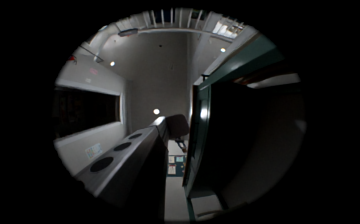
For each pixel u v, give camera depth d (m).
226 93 0.265
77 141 0.632
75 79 0.524
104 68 1.066
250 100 0.277
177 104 2.623
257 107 0.285
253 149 0.323
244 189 0.230
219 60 0.636
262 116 0.300
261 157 0.249
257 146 0.301
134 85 2.418
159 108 2.603
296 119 0.112
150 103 2.558
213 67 0.801
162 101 2.576
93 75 0.862
